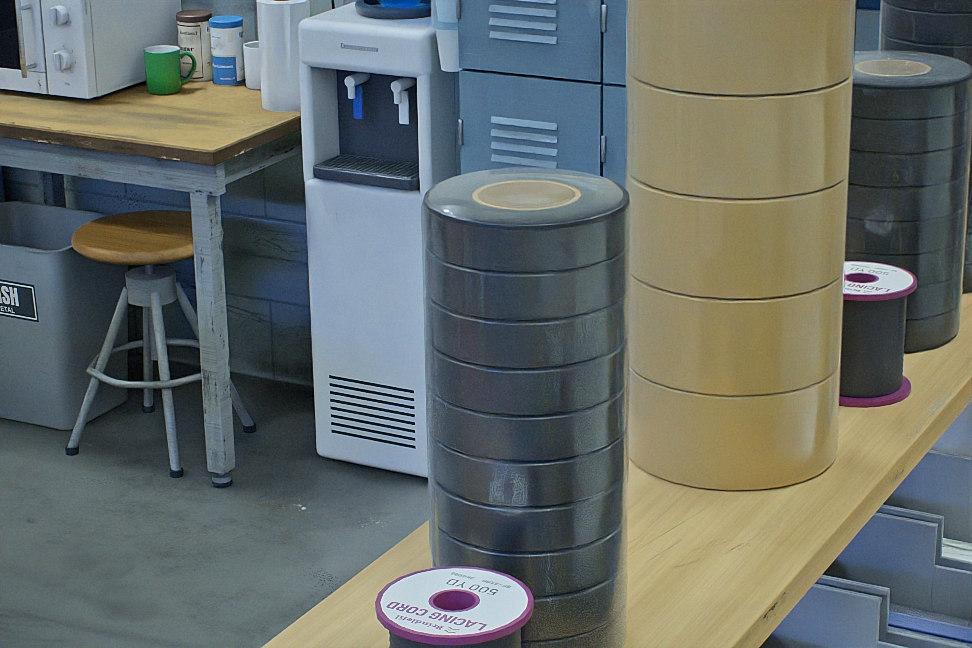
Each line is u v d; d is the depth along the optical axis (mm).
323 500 4533
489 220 796
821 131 982
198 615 4043
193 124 4487
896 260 1186
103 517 4469
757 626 908
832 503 1016
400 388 4553
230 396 4552
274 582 4170
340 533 4376
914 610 1421
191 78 4852
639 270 1023
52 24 4592
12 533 4401
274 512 4479
